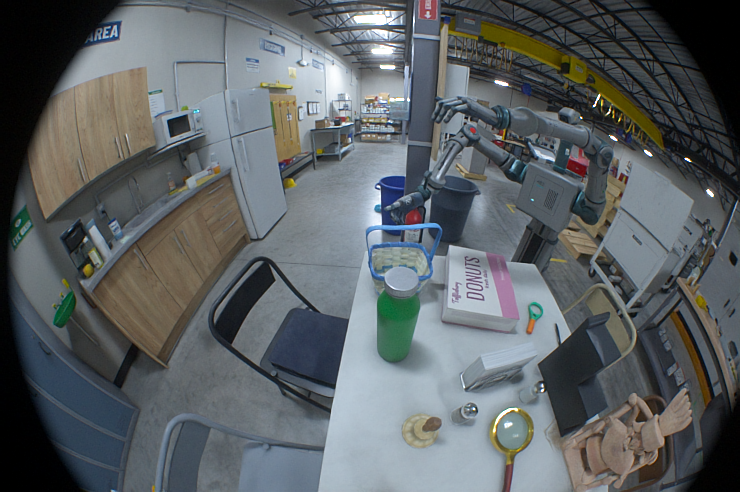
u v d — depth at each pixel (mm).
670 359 617
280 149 3274
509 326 535
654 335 884
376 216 2588
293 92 3110
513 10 1285
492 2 1283
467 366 485
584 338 313
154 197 1123
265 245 2107
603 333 296
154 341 858
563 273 1877
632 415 160
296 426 885
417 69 784
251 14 1068
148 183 1012
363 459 319
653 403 226
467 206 1905
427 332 567
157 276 934
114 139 412
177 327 1152
